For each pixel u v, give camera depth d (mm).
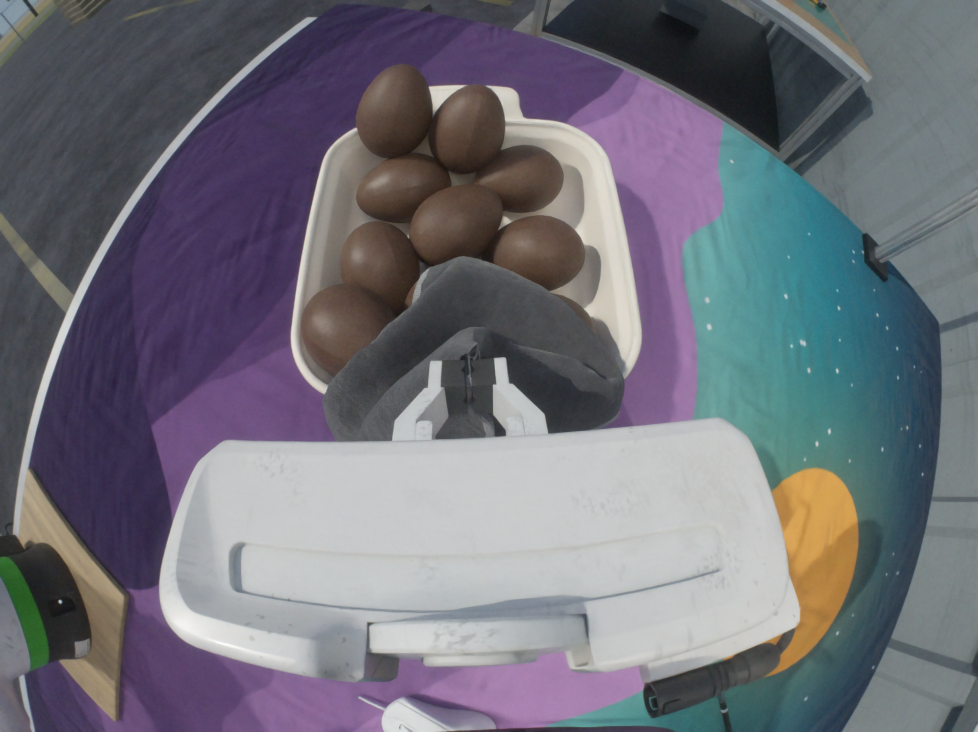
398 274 245
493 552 89
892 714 200
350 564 87
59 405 253
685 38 1289
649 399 299
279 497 98
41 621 134
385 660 89
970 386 337
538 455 110
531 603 81
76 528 228
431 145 252
